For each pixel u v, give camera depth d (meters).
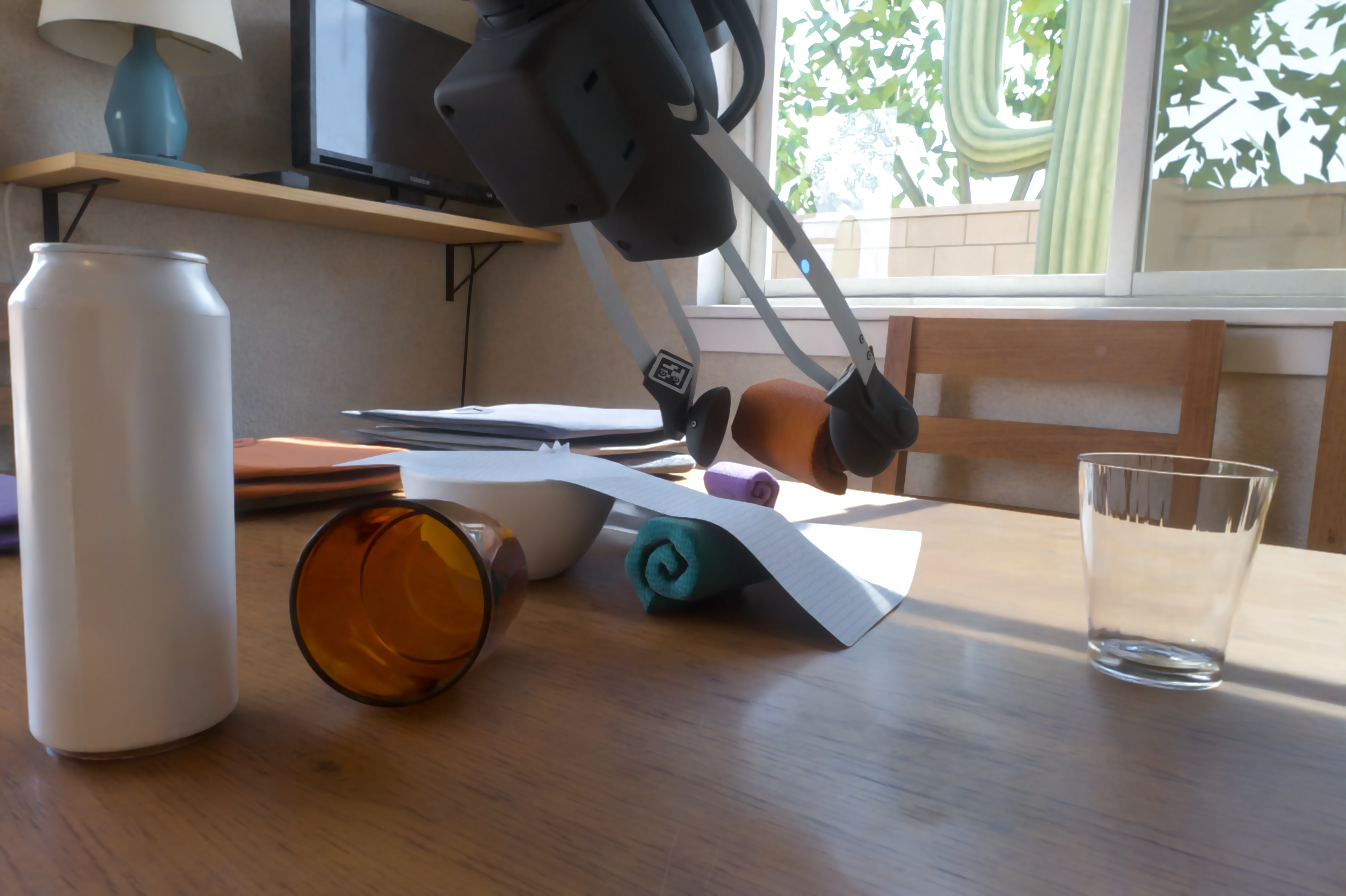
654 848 0.269
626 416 1.055
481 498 0.517
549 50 0.256
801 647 0.458
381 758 0.320
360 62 1.460
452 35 1.786
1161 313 1.126
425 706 0.367
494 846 0.267
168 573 0.308
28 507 0.299
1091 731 0.366
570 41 0.261
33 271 0.296
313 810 0.283
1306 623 0.533
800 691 0.398
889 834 0.282
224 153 1.459
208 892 0.240
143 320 0.294
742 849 0.271
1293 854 0.278
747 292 0.351
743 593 0.555
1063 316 1.194
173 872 0.248
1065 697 0.402
